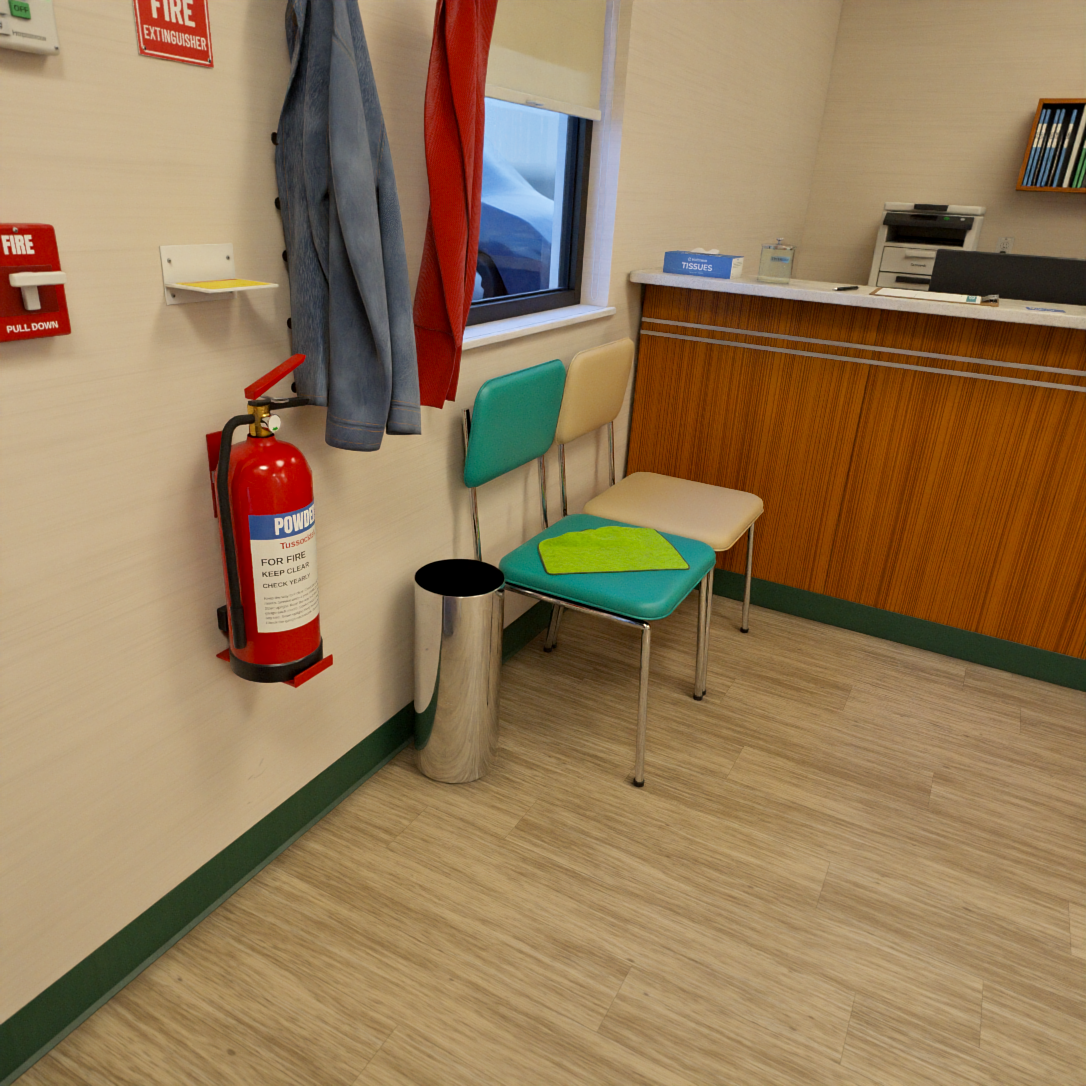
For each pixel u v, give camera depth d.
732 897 1.705
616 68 2.346
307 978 1.482
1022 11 3.876
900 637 2.723
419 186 1.669
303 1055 1.356
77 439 1.159
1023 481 2.422
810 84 4.012
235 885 1.652
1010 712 2.395
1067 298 2.455
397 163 1.598
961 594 2.598
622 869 1.756
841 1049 1.420
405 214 1.651
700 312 2.695
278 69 1.313
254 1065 1.337
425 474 1.915
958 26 3.997
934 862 1.832
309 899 1.639
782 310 2.577
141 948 1.479
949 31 4.018
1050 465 2.379
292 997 1.447
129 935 1.448
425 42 1.592
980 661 2.631
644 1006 1.469
